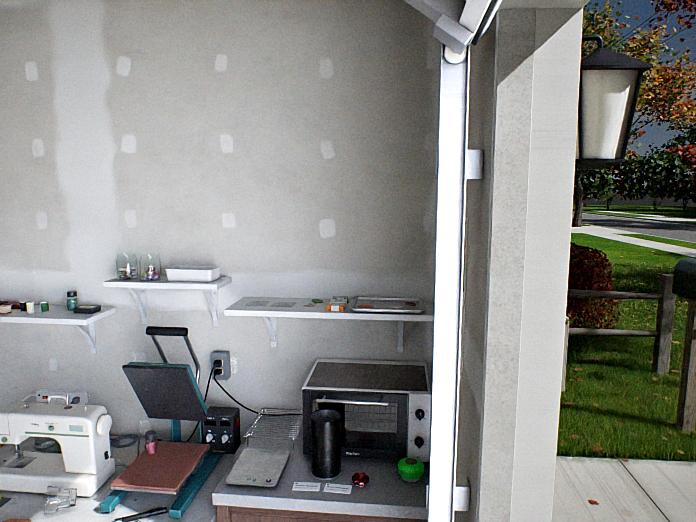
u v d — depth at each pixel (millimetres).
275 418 2063
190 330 2102
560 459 3388
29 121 2055
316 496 1528
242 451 1760
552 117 929
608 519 2748
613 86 1088
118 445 2077
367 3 1857
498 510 1038
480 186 1078
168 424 2170
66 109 2031
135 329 2127
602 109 1102
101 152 2040
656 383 4656
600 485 3077
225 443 1940
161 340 2121
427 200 1929
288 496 1527
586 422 3814
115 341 2145
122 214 2066
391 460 1738
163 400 1812
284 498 1518
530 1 872
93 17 1970
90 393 2191
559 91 922
